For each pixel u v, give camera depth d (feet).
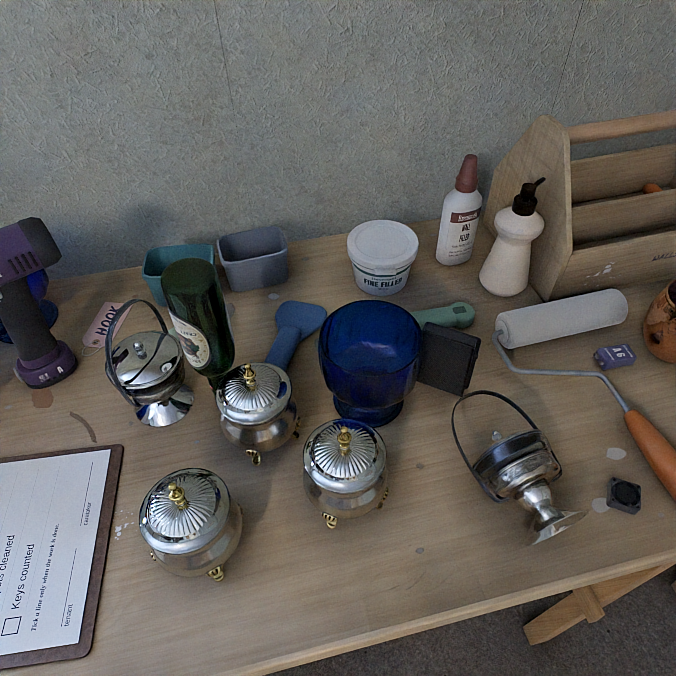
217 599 1.737
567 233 2.326
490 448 1.807
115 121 2.442
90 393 2.297
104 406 2.251
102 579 1.782
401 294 2.678
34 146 2.439
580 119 3.028
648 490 1.965
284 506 1.945
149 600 1.738
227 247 2.720
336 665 3.819
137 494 1.985
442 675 3.768
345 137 2.769
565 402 2.230
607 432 2.131
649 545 1.832
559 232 2.374
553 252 2.451
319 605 1.721
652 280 2.693
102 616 1.708
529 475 1.735
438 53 2.561
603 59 2.788
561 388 2.278
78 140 2.465
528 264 2.544
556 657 3.832
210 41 2.292
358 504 1.745
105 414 2.224
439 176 3.088
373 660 3.836
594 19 2.619
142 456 2.090
